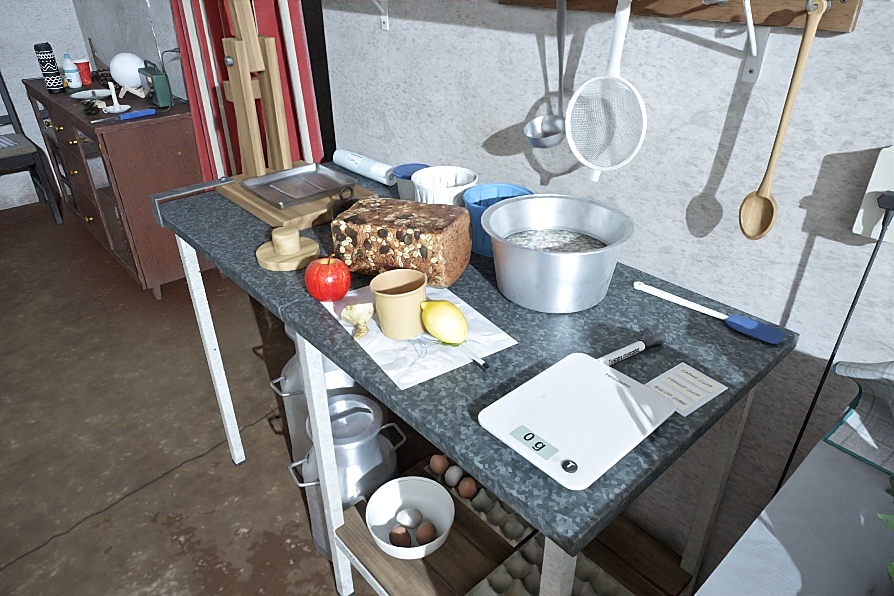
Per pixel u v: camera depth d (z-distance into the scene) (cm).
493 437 76.6
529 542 128.2
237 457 184.8
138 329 253.2
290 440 195.9
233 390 218.1
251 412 207.7
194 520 168.8
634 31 102.4
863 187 85.0
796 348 100.1
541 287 99.0
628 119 106.2
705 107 97.8
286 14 169.6
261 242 127.4
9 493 177.5
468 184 126.9
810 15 78.6
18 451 192.3
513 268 100.1
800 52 80.7
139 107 256.4
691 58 96.8
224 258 121.0
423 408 81.5
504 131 132.6
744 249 101.0
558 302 100.2
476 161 142.6
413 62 147.4
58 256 313.3
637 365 89.6
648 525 140.9
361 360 91.0
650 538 132.5
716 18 90.4
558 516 66.0
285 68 187.3
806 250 93.6
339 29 165.6
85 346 242.6
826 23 80.4
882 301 88.1
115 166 237.8
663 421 76.8
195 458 189.2
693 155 102.1
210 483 180.4
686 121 101.0
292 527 166.6
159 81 249.7
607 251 96.5
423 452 190.9
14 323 257.7
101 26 328.6
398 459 188.4
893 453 64.1
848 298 91.5
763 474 113.1
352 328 98.6
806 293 95.9
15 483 180.8
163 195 141.4
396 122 160.6
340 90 175.4
